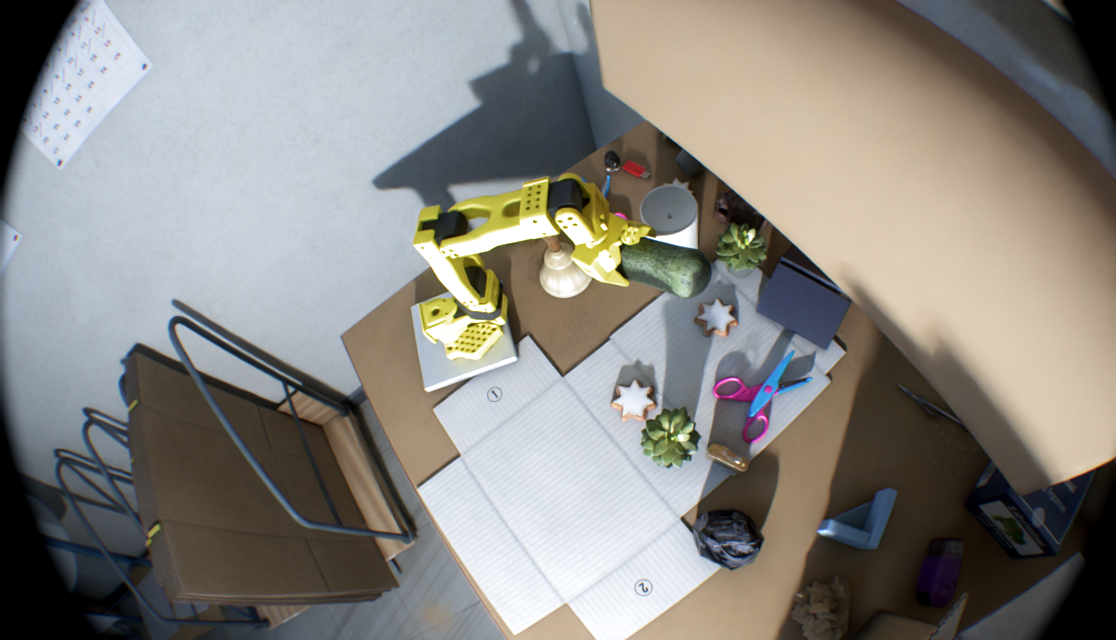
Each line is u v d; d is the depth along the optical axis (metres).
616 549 0.595
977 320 0.245
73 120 0.560
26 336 0.699
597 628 0.552
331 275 1.300
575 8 1.041
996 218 0.210
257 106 0.849
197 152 0.820
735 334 0.686
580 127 1.463
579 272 0.757
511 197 0.518
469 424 0.710
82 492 1.086
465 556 0.626
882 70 0.247
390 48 0.948
